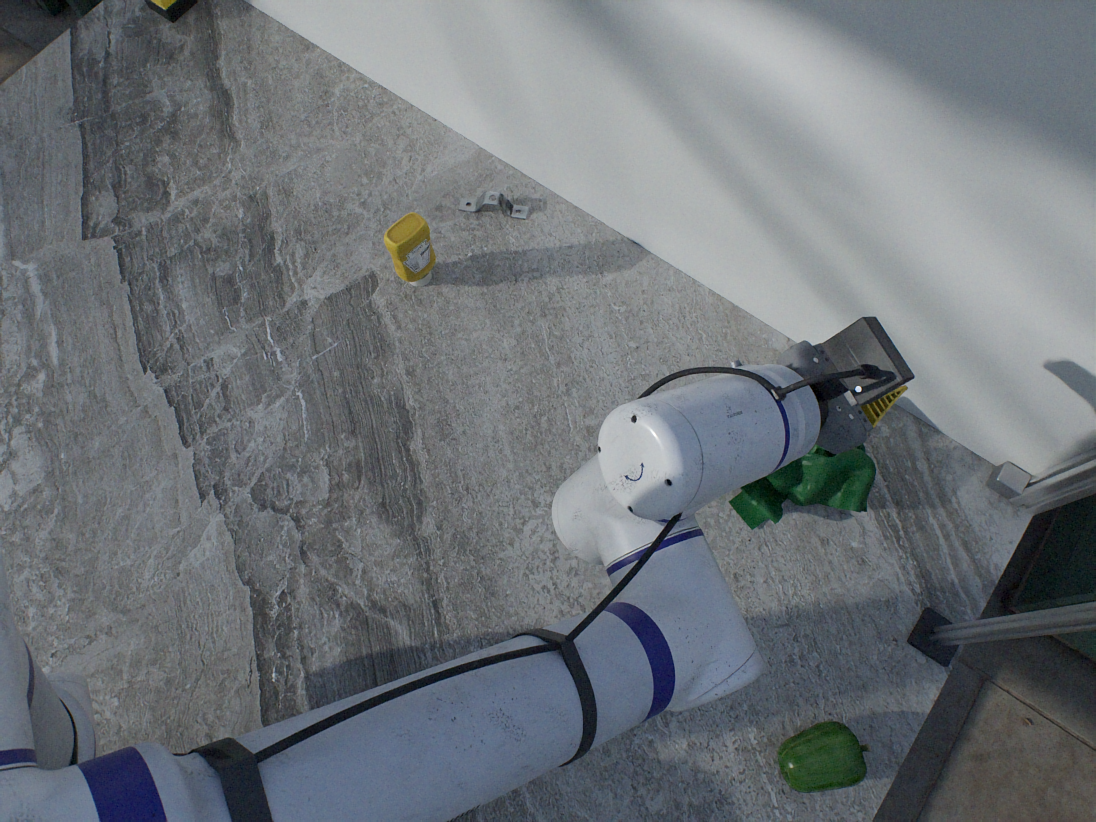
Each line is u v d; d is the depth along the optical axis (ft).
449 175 4.544
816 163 3.072
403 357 4.150
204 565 3.775
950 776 5.912
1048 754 5.965
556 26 3.374
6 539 3.818
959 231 2.900
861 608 3.707
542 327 4.210
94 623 3.683
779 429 2.167
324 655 3.634
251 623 3.683
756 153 3.234
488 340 4.184
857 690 3.582
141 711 3.551
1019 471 3.815
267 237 4.401
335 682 3.593
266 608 3.706
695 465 1.971
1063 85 2.246
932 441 3.991
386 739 1.557
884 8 2.395
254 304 4.257
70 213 4.455
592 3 3.135
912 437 3.998
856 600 3.720
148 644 3.650
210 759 1.406
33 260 4.350
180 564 3.777
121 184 4.522
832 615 3.696
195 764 1.410
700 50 2.981
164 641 3.655
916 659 3.628
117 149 4.605
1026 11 2.149
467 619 3.689
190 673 3.607
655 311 4.243
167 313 4.238
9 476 3.927
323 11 4.492
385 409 4.049
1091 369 3.037
